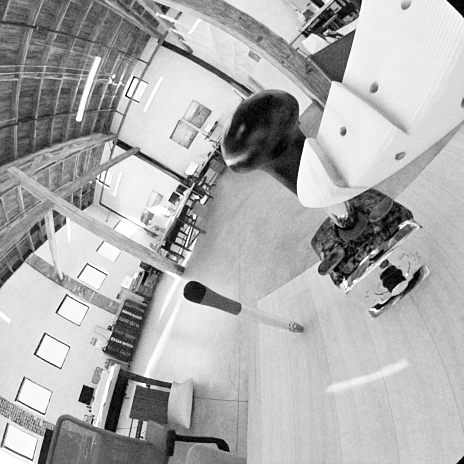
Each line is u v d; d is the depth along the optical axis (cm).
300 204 146.9
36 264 455.6
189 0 89.8
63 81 246.1
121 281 678.4
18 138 226.8
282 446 8.7
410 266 6.4
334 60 87.0
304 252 117.3
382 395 6.2
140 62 410.2
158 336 321.2
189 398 120.1
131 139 604.3
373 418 5.6
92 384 365.9
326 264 8.3
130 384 157.4
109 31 230.9
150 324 444.1
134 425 191.0
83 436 28.1
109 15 186.5
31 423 154.8
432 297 6.6
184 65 429.4
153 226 834.5
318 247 10.0
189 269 359.1
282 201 176.1
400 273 6.5
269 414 12.0
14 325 297.5
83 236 674.7
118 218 866.3
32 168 267.3
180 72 445.7
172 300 358.6
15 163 235.6
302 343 14.5
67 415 30.8
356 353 9.7
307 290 17.5
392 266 6.3
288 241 138.7
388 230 6.2
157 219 861.1
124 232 847.7
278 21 305.8
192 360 167.1
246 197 276.4
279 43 122.3
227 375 113.7
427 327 6.1
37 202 397.4
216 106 525.9
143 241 885.9
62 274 514.3
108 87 413.8
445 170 7.6
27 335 314.8
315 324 14.5
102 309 555.1
